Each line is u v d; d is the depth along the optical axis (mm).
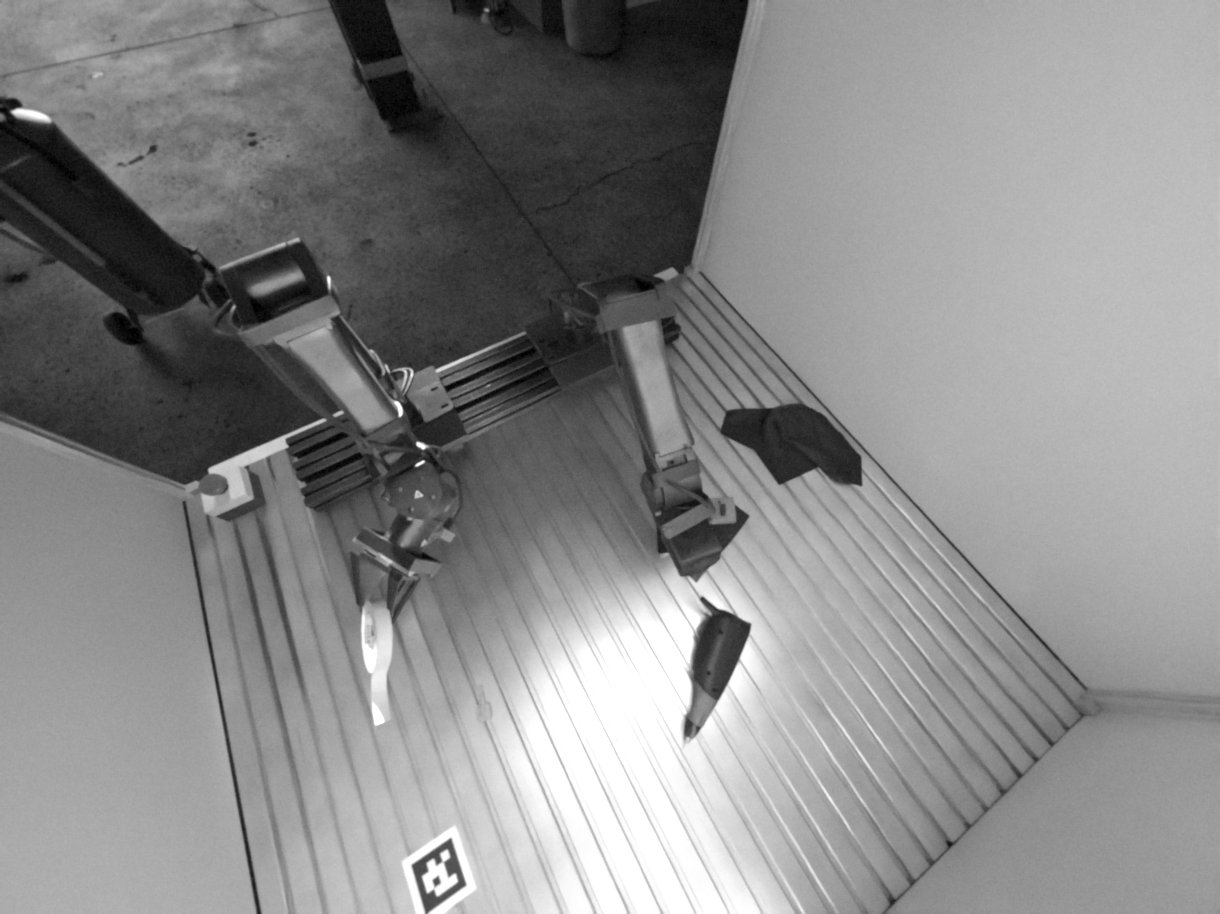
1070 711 694
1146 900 431
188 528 1667
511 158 2697
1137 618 597
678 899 590
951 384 672
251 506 804
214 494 753
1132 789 539
